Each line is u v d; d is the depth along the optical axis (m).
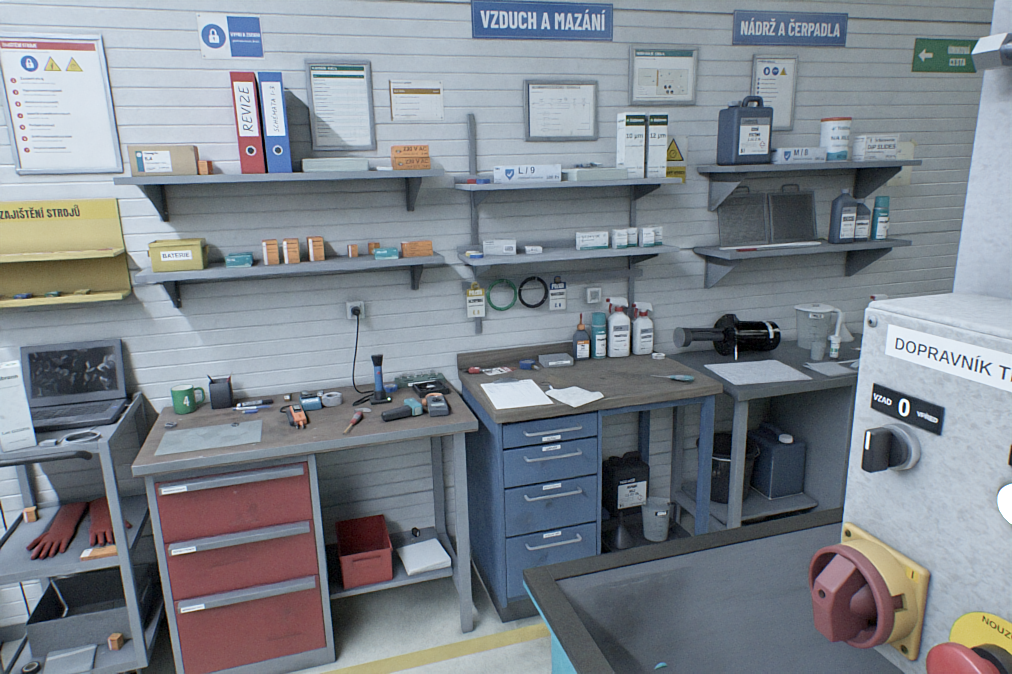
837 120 2.944
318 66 2.499
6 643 2.640
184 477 2.172
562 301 2.964
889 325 0.436
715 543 1.065
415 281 2.758
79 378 2.448
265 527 2.288
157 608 2.583
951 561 0.410
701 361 3.081
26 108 2.273
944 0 3.219
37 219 2.352
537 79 2.748
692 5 2.866
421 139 2.670
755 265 3.254
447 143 2.702
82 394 2.449
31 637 2.320
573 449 2.526
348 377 2.805
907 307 0.432
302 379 2.750
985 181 0.463
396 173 2.374
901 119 3.307
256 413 2.509
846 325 3.498
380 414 2.463
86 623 2.362
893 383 0.438
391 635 2.616
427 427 2.330
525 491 2.507
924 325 0.412
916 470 0.428
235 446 2.210
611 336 3.017
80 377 2.449
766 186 3.172
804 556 1.118
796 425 3.233
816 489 3.146
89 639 2.378
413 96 2.622
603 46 2.795
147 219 2.456
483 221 2.817
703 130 3.013
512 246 2.692
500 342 2.963
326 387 2.786
